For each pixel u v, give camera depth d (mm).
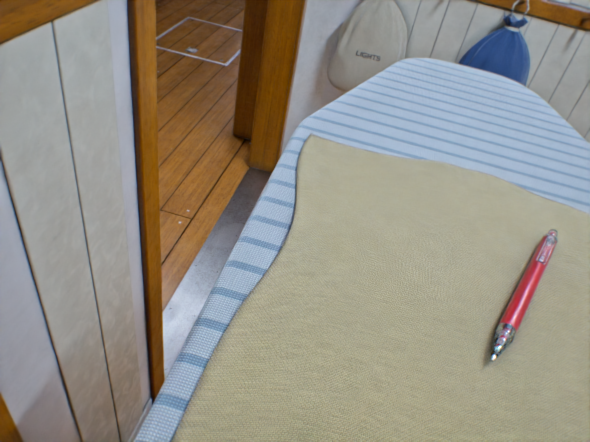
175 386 208
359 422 209
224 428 196
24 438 570
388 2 1564
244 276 264
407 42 1703
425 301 272
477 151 425
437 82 536
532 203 373
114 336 754
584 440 221
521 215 357
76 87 474
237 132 2081
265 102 1750
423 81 530
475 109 496
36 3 382
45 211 482
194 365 217
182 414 199
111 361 770
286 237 294
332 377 224
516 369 246
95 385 732
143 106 618
